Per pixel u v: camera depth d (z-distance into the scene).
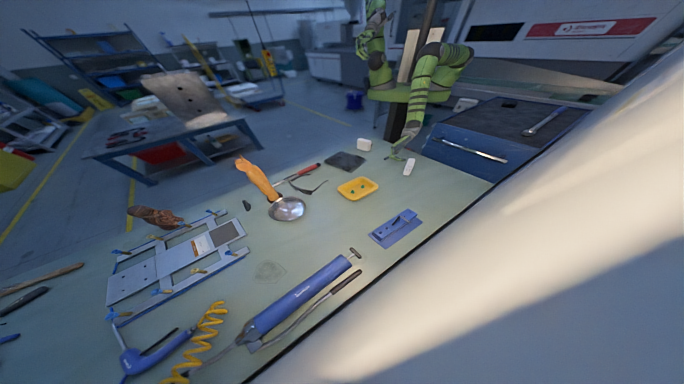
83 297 0.508
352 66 4.158
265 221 0.668
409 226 0.602
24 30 3.447
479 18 2.110
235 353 0.395
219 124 1.970
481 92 1.499
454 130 0.862
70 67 4.018
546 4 1.729
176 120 2.132
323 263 0.533
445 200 0.682
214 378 0.369
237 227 0.645
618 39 1.578
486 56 2.274
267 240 0.606
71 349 0.421
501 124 0.853
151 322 0.451
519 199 0.164
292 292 0.441
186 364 0.342
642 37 1.498
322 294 0.471
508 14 1.935
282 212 0.681
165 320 0.452
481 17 2.093
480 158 0.856
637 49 1.545
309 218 0.663
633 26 1.496
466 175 0.779
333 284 0.487
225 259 0.555
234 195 0.789
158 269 0.546
